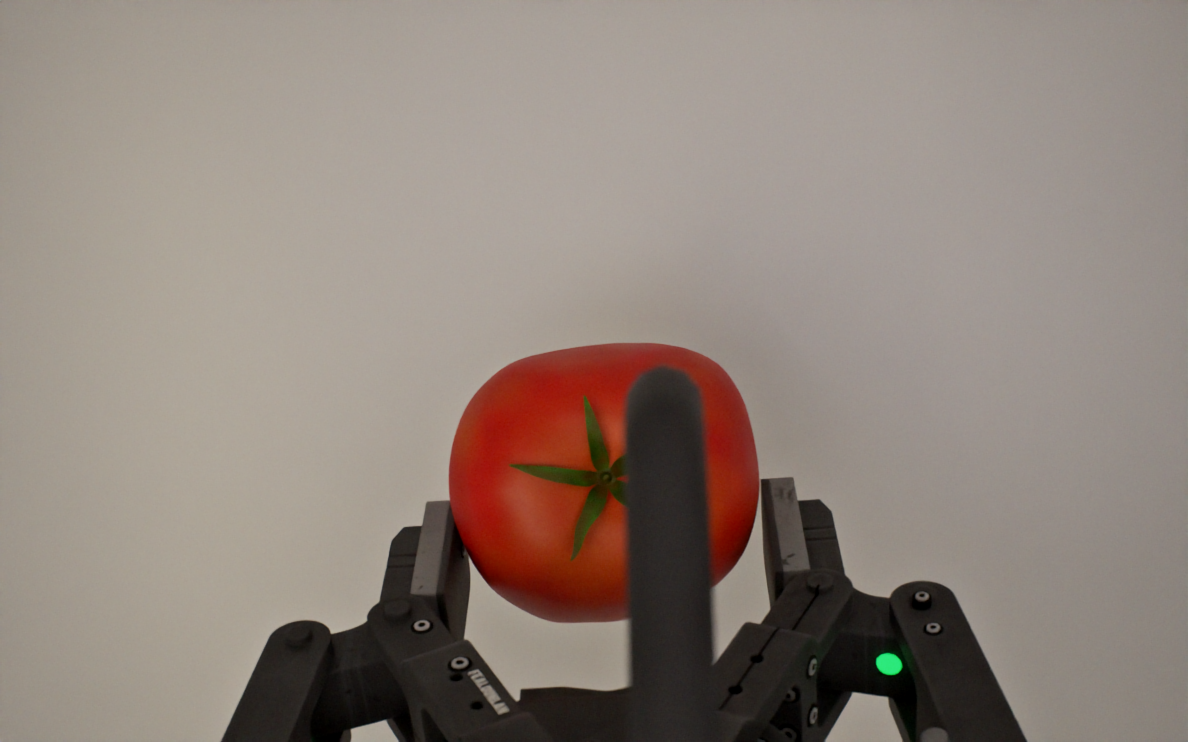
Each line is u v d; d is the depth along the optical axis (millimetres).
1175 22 445
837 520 467
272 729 284
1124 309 455
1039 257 455
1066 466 461
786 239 459
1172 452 459
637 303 464
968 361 460
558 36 457
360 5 460
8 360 478
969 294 458
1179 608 464
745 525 332
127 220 471
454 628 329
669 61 456
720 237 461
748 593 471
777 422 465
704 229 461
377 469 474
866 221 457
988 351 459
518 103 460
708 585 120
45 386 478
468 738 266
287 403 474
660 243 462
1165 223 452
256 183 467
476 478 325
